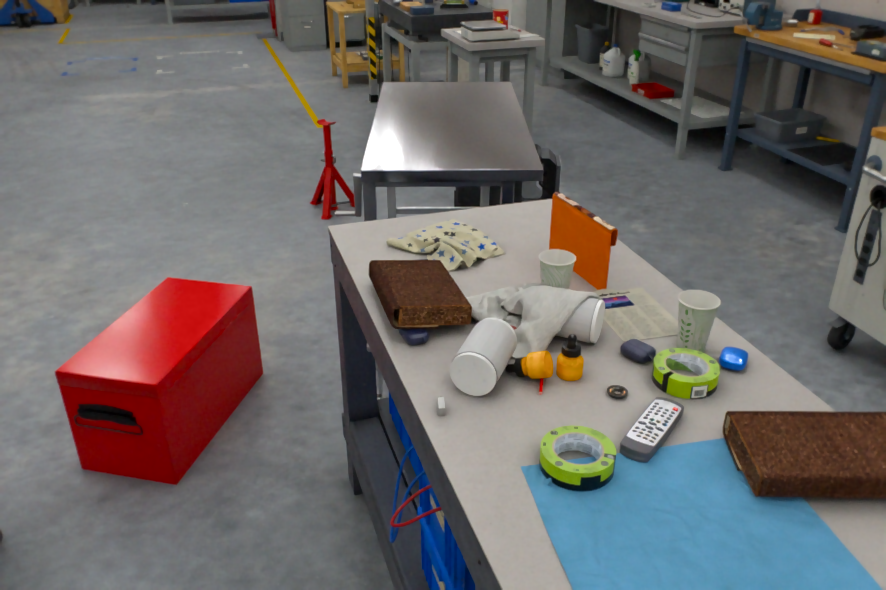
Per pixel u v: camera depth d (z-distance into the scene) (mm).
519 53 4721
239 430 2769
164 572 2205
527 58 4754
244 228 4363
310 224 4409
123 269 3913
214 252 4086
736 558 1091
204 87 7301
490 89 3408
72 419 2492
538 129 6042
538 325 1551
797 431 1254
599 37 6885
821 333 3337
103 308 3559
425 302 1604
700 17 5071
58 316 3496
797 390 1449
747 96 5729
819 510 1175
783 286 3719
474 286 1822
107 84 7425
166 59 8435
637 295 1778
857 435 1246
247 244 4173
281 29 9307
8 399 2940
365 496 2199
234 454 2654
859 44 4005
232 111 6547
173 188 4930
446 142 2732
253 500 2458
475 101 3227
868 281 2990
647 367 1519
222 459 2632
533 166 2502
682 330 1547
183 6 10376
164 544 2297
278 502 2449
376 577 2186
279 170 5224
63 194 4845
